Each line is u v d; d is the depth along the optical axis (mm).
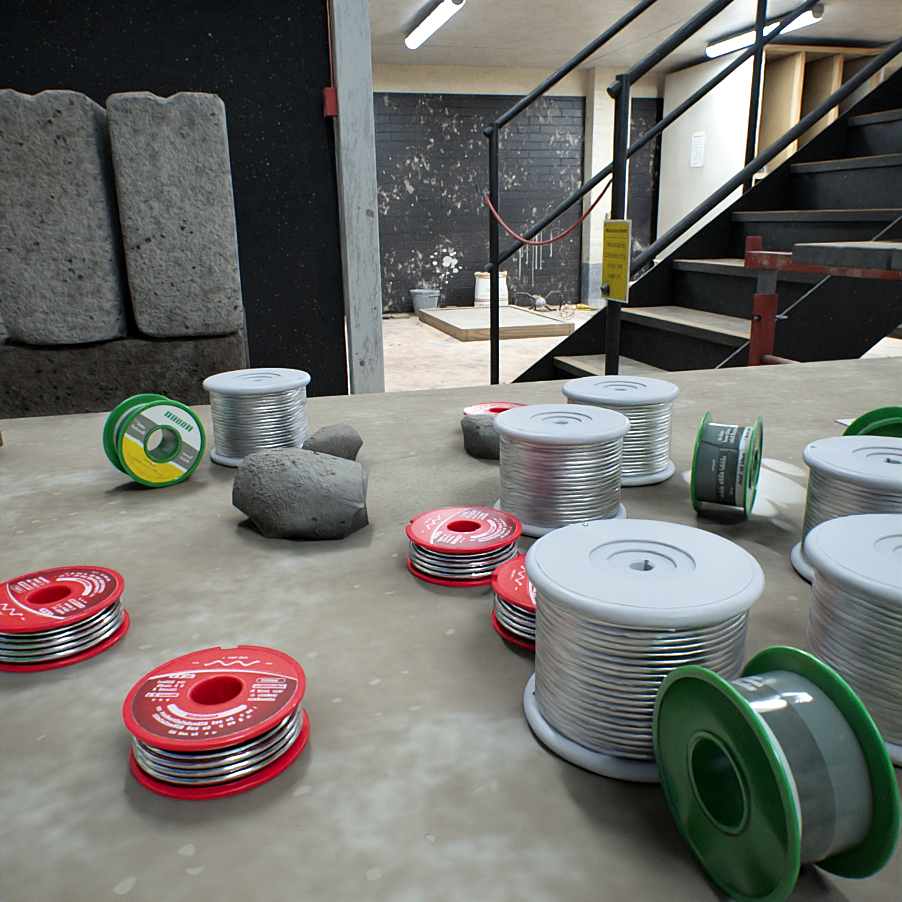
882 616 210
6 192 680
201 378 767
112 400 754
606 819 198
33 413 740
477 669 265
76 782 215
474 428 492
